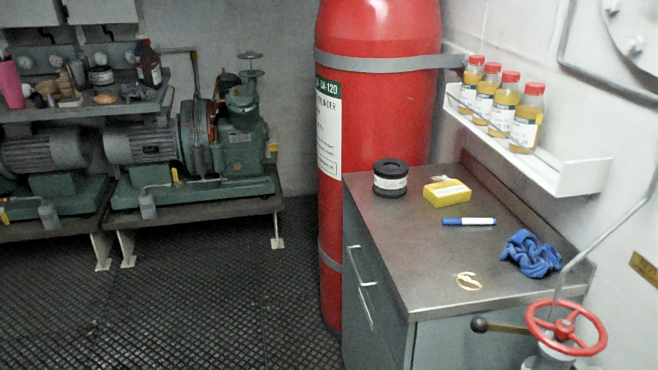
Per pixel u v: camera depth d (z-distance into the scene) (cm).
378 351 118.8
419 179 137.1
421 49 131.8
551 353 84.9
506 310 95.0
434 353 97.3
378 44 127.9
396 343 101.4
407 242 109.1
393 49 128.7
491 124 108.0
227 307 213.2
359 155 145.8
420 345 95.1
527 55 108.5
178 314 209.5
